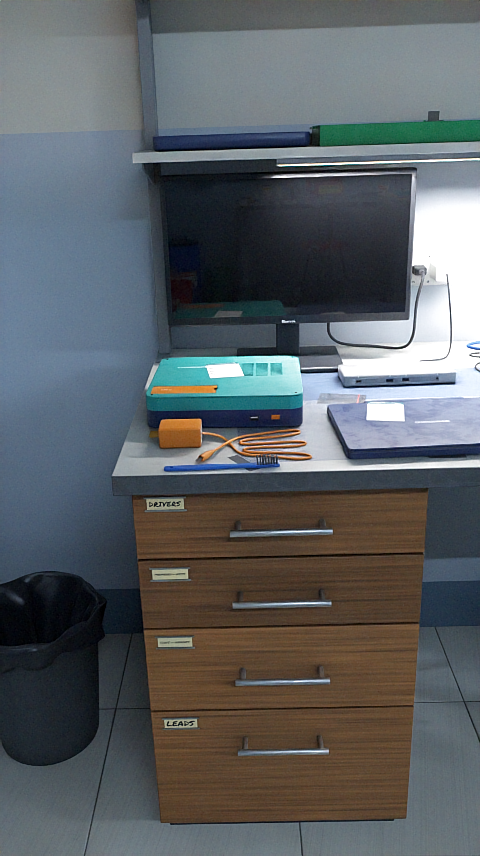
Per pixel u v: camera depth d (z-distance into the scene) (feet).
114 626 6.686
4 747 5.414
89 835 4.790
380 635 4.073
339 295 5.124
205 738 4.333
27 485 6.197
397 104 5.153
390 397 4.577
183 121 5.199
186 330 5.725
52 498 6.238
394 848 4.633
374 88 5.118
